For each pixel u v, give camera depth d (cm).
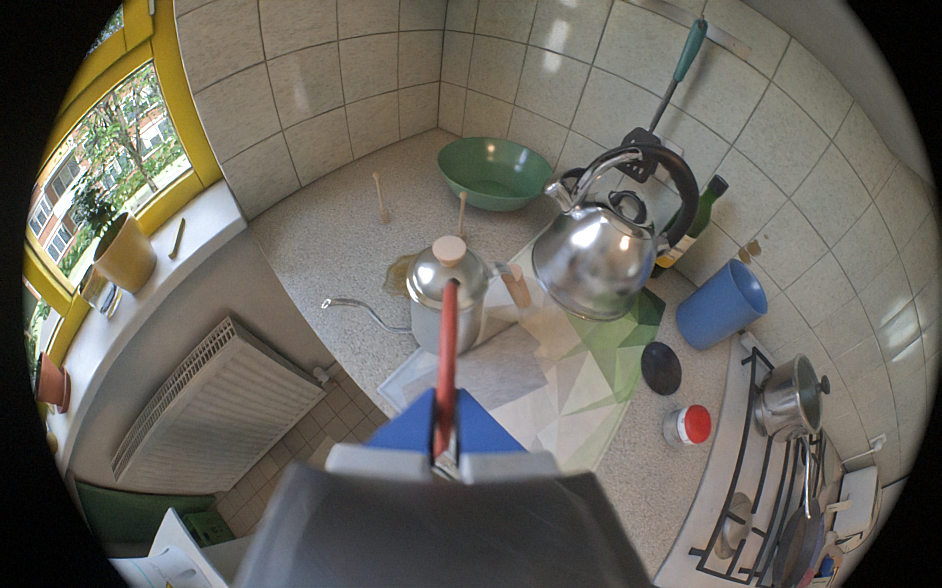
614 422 32.8
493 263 28.9
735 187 33.5
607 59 34.5
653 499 26.4
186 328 37.9
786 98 16.8
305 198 48.4
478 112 60.5
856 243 16.1
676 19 21.3
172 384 33.0
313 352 89.5
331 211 47.0
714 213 39.5
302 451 88.8
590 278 36.2
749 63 18.2
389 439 7.1
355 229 45.2
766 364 39.0
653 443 31.3
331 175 53.6
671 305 46.7
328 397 105.1
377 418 104.7
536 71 44.5
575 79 41.2
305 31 26.1
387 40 39.9
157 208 25.7
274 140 37.2
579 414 33.0
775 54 13.3
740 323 31.8
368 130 54.6
